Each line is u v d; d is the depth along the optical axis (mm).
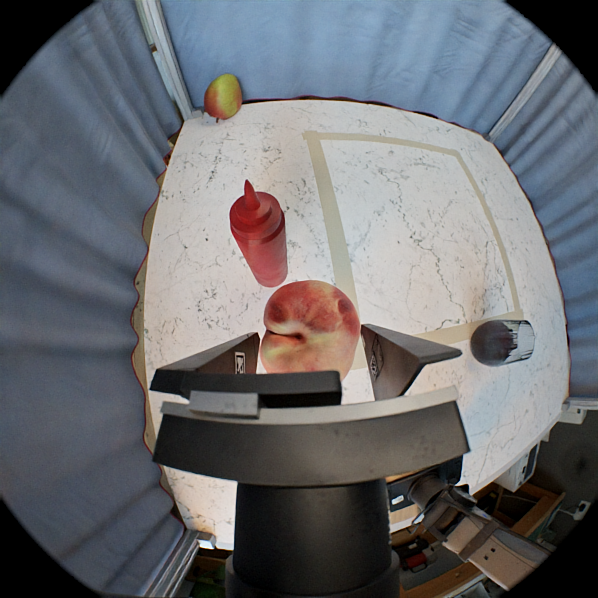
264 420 57
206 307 333
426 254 368
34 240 109
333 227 371
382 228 376
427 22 165
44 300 135
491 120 429
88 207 188
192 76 336
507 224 408
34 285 118
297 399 61
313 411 58
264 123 441
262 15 200
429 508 185
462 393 310
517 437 279
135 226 334
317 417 56
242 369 122
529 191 440
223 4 145
